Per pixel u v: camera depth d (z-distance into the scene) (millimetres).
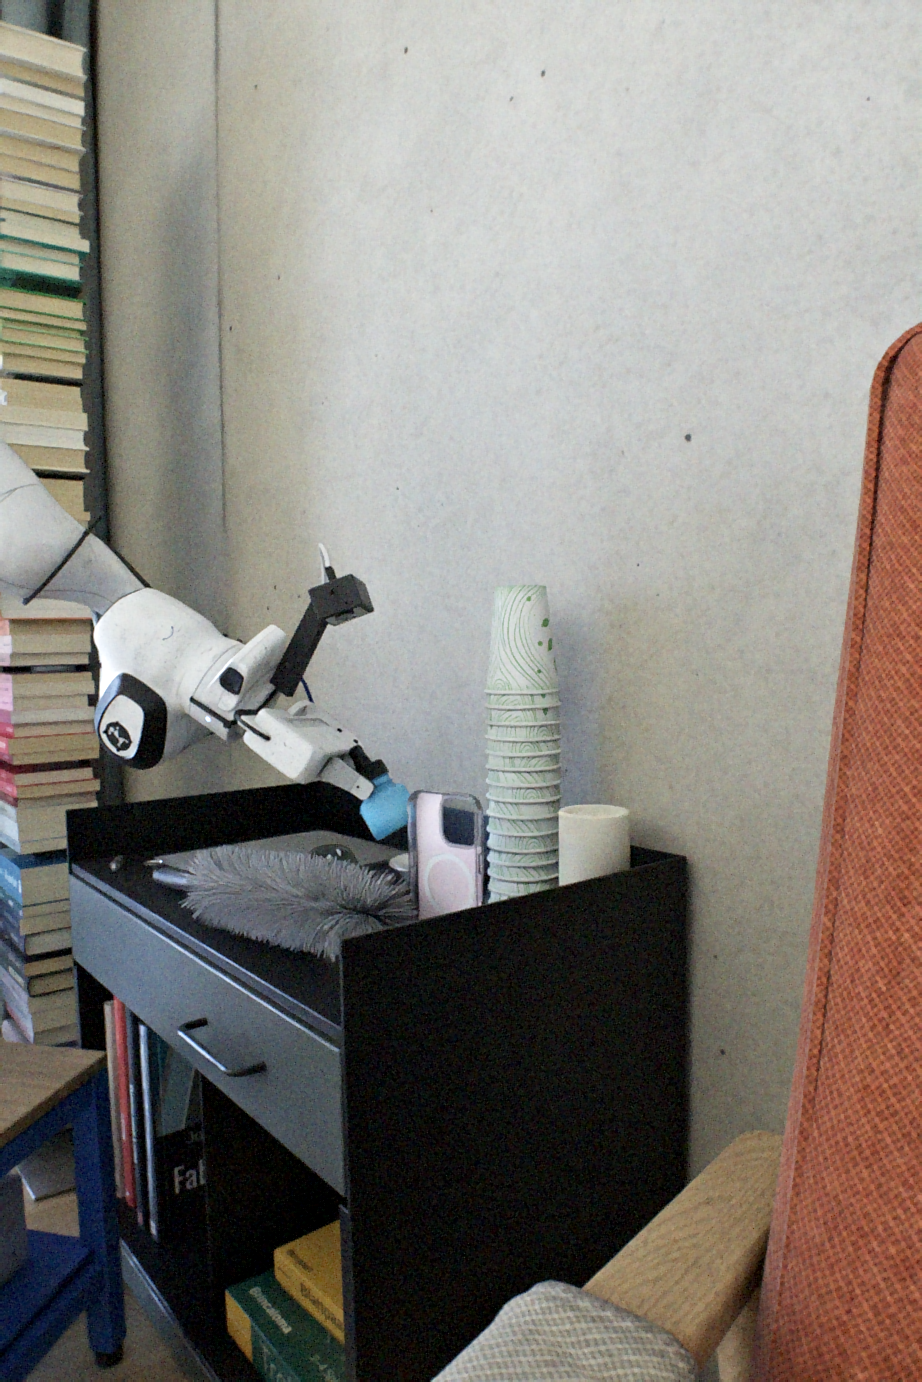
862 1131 323
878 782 354
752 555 843
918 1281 298
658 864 875
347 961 669
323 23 1379
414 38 1202
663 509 921
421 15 1188
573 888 807
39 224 1461
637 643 956
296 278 1473
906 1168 310
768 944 848
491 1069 756
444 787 1226
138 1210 1169
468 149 1127
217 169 1691
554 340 1028
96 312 2209
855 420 758
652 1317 328
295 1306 941
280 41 1486
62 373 1495
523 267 1061
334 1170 689
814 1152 337
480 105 1105
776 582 825
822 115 763
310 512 1469
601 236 965
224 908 928
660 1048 886
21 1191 972
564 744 1047
